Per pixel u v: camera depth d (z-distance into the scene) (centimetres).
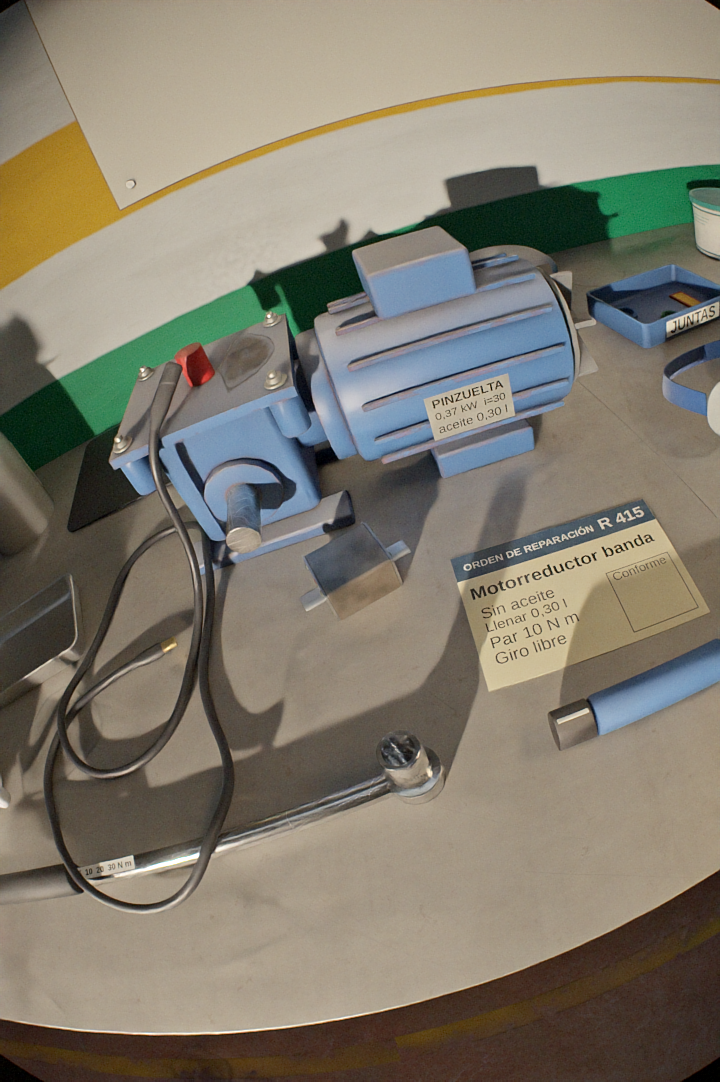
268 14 39.1
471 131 55.6
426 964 21.6
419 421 38.6
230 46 41.1
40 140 43.1
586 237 68.7
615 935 78.7
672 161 61.2
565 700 29.5
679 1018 60.1
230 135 48.8
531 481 41.6
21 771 36.3
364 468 48.3
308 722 33.5
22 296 55.1
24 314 56.7
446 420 37.8
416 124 54.0
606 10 41.9
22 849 31.3
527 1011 73.0
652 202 65.9
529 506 40.0
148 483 37.9
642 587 32.5
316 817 27.6
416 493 44.3
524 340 35.6
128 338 63.7
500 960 20.7
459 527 40.7
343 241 62.9
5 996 22.3
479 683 32.0
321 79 46.4
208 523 43.7
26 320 57.3
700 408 37.0
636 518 36.1
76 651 41.8
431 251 33.3
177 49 39.6
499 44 45.8
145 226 54.9
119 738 36.4
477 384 36.2
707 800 22.6
